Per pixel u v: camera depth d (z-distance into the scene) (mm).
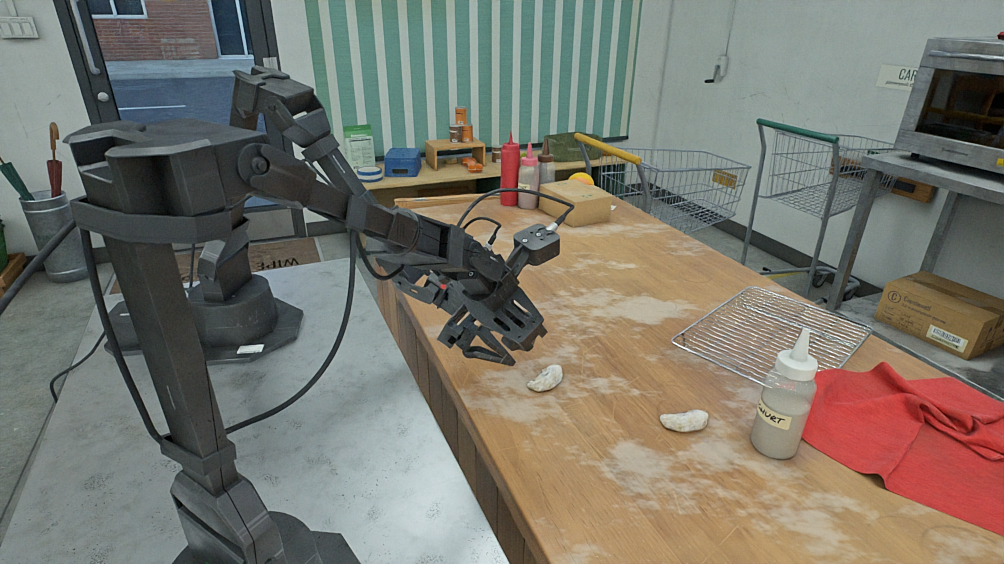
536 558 631
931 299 2216
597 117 4178
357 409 797
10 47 2776
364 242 3474
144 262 332
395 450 726
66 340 2585
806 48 3140
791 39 3218
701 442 758
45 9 2768
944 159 2043
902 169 2087
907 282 2349
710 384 874
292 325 980
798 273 3348
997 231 2442
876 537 627
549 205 1545
